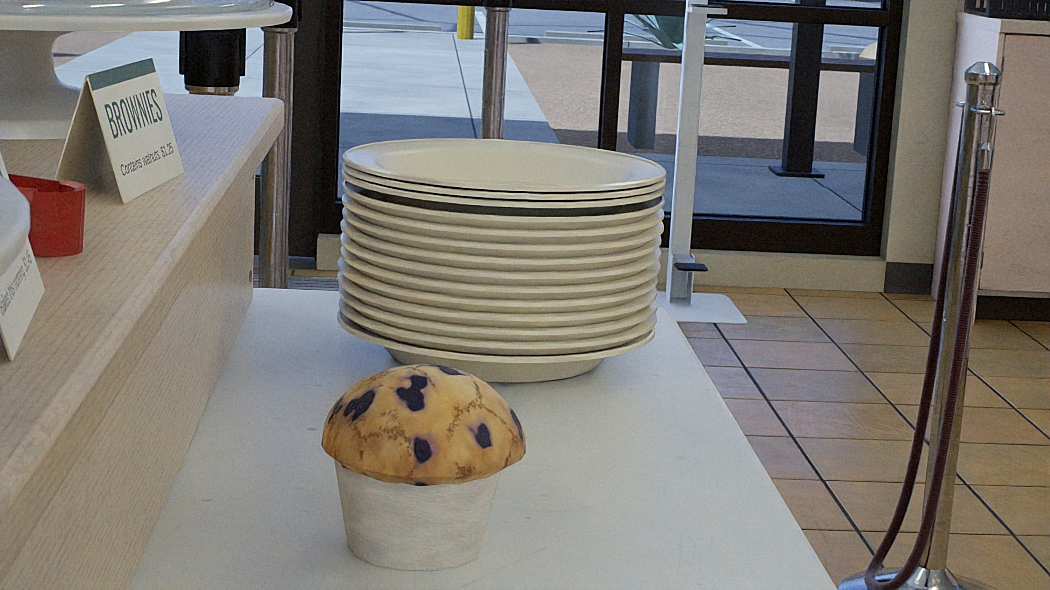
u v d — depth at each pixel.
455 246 0.865
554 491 0.743
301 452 0.777
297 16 3.668
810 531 3.415
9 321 0.454
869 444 4.011
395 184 0.873
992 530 3.474
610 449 0.806
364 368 0.922
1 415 0.398
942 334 2.959
